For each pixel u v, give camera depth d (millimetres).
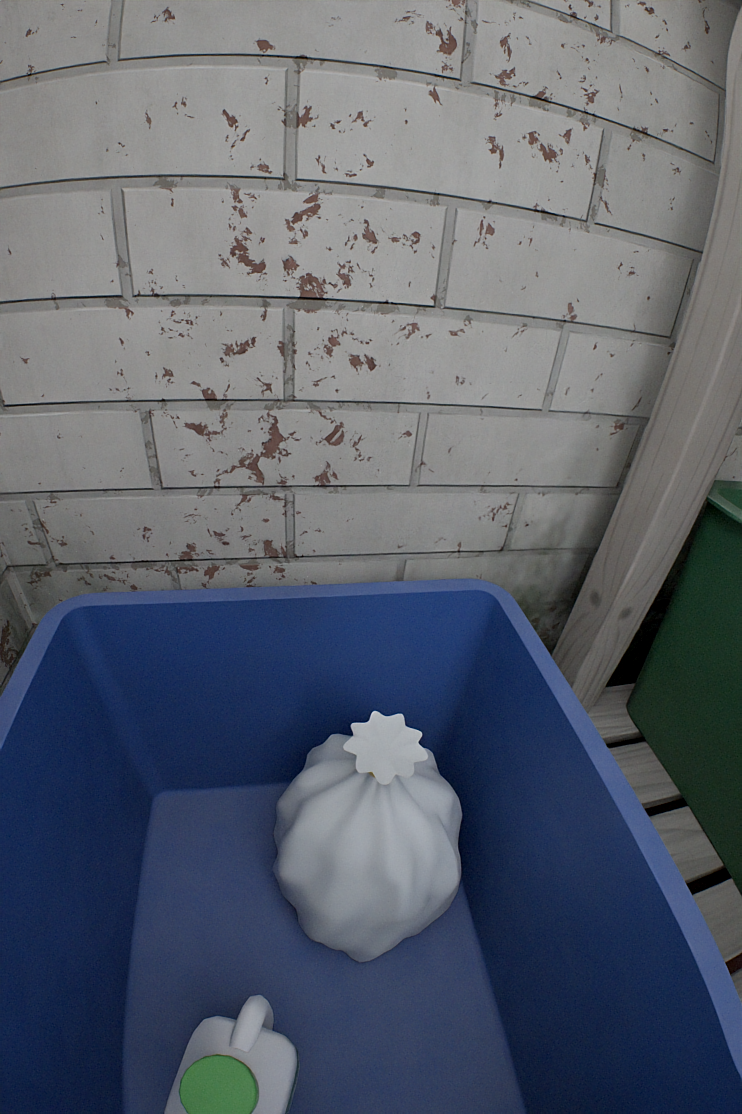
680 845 396
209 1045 231
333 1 208
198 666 440
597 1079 225
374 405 369
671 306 351
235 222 281
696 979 185
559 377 377
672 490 352
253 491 397
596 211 303
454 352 353
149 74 220
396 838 333
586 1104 223
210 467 378
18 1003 215
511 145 273
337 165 270
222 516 406
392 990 384
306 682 472
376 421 377
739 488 398
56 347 305
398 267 312
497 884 399
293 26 216
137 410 342
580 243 316
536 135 269
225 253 291
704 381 307
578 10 211
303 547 438
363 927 353
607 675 490
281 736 510
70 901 311
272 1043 243
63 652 367
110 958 348
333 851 335
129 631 407
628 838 255
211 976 382
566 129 268
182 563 428
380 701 505
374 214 290
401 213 292
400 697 507
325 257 302
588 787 295
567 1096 246
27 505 370
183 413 349
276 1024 354
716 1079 140
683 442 332
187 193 266
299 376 347
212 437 364
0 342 295
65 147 235
